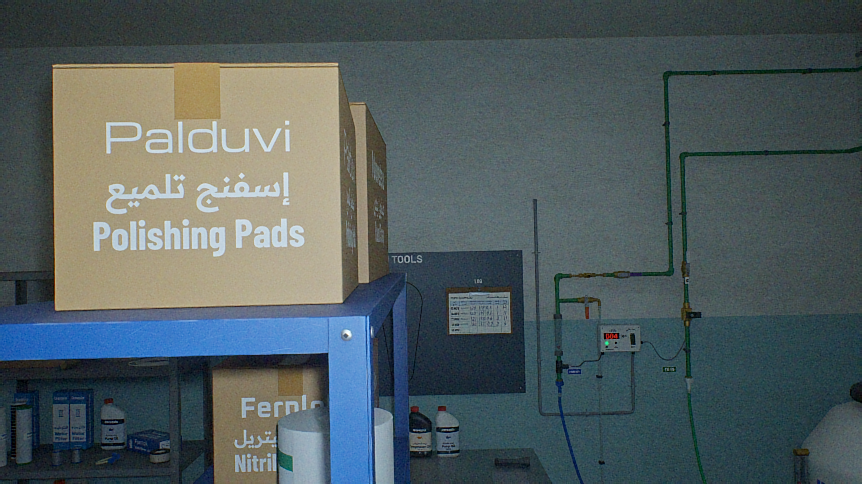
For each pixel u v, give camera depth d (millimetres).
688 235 3470
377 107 3465
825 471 2357
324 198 750
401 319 1795
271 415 1352
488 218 3460
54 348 601
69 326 601
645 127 3479
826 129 3490
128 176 737
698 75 3488
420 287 3428
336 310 666
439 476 3023
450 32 3353
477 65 3475
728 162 3481
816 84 3494
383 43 3472
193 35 3313
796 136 3488
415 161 3461
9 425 3409
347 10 3017
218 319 604
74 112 735
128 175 738
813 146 3488
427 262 3431
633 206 3470
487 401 3441
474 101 3471
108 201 736
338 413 599
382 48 3471
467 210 3459
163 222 739
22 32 3215
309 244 748
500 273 3435
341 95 794
